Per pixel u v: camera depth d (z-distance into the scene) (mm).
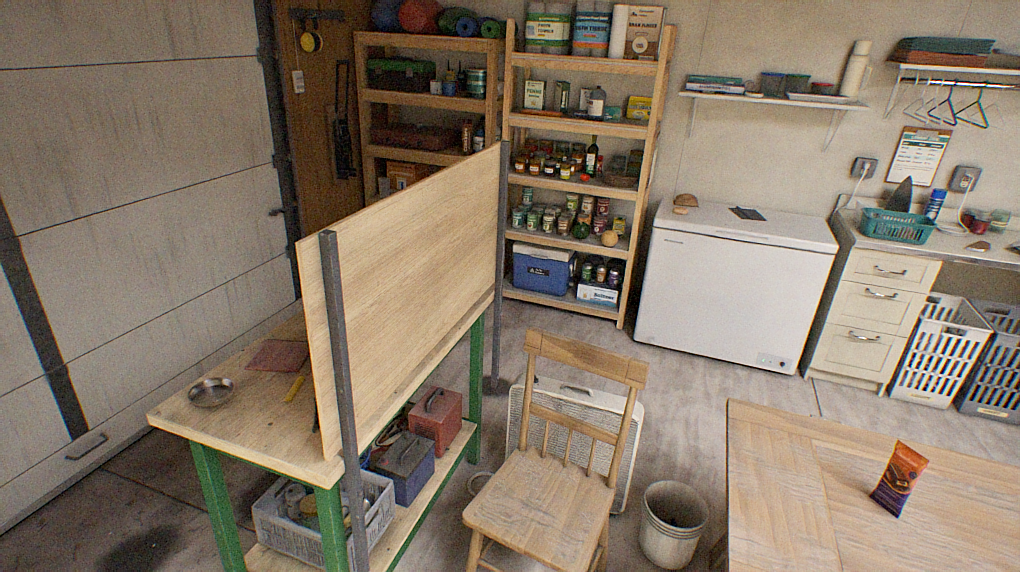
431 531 2141
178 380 2660
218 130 2599
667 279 3198
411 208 1322
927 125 2938
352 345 1190
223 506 1550
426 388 2960
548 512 1694
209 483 1490
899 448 1354
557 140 3693
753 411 1733
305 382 1506
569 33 3394
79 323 2159
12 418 1997
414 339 1481
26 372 2011
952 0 2701
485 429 2685
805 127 3145
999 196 2951
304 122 3214
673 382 3103
